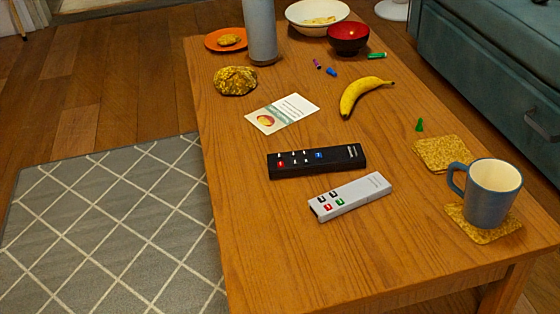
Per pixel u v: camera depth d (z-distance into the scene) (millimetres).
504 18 1391
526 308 1094
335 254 726
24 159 1690
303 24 1257
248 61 1241
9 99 2041
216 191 856
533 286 1138
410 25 2021
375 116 1004
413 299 777
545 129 1308
